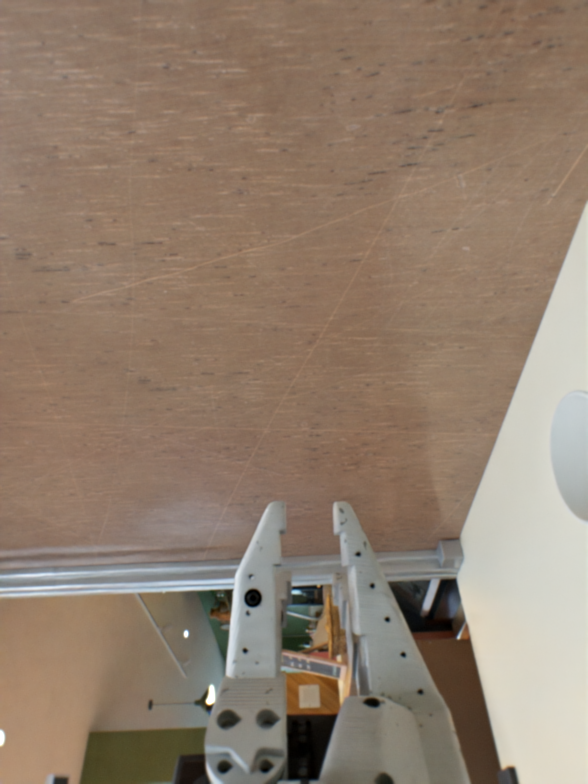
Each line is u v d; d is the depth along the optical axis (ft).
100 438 2.461
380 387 2.267
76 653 13.742
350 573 0.569
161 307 1.931
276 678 0.509
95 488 2.754
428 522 3.101
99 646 15.264
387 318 1.997
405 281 1.879
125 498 2.830
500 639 2.636
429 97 1.447
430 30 1.335
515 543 2.388
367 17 1.311
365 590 0.543
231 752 0.441
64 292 1.872
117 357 2.101
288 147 1.533
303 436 2.492
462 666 4.378
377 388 2.270
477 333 2.063
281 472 2.697
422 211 1.688
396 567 3.280
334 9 1.298
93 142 1.508
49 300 1.895
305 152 1.544
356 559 0.555
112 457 2.568
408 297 1.929
